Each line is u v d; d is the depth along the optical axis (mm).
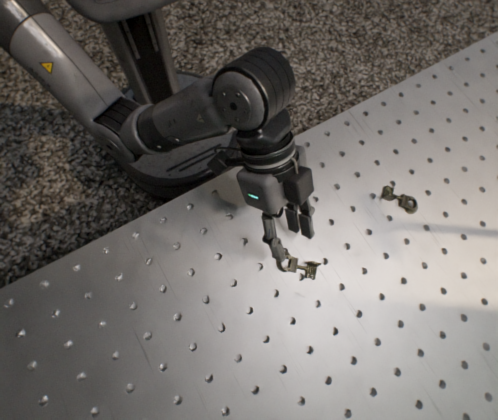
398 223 495
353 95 1460
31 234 1124
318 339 428
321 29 1576
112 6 448
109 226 1159
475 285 474
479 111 583
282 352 419
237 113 254
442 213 520
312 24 1581
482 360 440
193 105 288
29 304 410
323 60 1511
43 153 1227
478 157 550
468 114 579
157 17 703
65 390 383
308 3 1626
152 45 764
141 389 390
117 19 472
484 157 551
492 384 431
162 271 438
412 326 446
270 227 355
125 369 396
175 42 1464
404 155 537
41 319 405
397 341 437
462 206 516
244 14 1560
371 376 420
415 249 484
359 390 413
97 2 433
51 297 415
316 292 449
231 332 421
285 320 432
